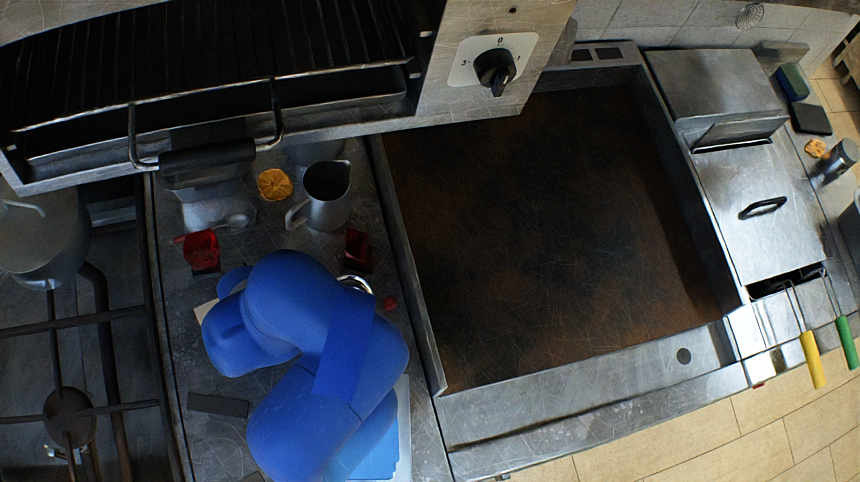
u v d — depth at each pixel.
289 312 0.561
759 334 1.209
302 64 0.704
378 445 0.920
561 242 1.209
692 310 1.202
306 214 1.099
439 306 1.119
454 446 1.056
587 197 1.258
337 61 0.714
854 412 2.181
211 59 0.687
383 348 0.571
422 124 0.725
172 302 1.037
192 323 1.030
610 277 1.199
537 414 1.101
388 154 1.218
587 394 1.131
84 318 0.974
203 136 0.634
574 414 1.112
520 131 1.291
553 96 1.342
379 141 1.139
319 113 0.688
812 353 1.137
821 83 2.888
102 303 1.080
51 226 0.911
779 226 1.321
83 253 0.994
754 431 2.081
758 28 1.426
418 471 1.002
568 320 1.150
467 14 0.566
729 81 1.401
